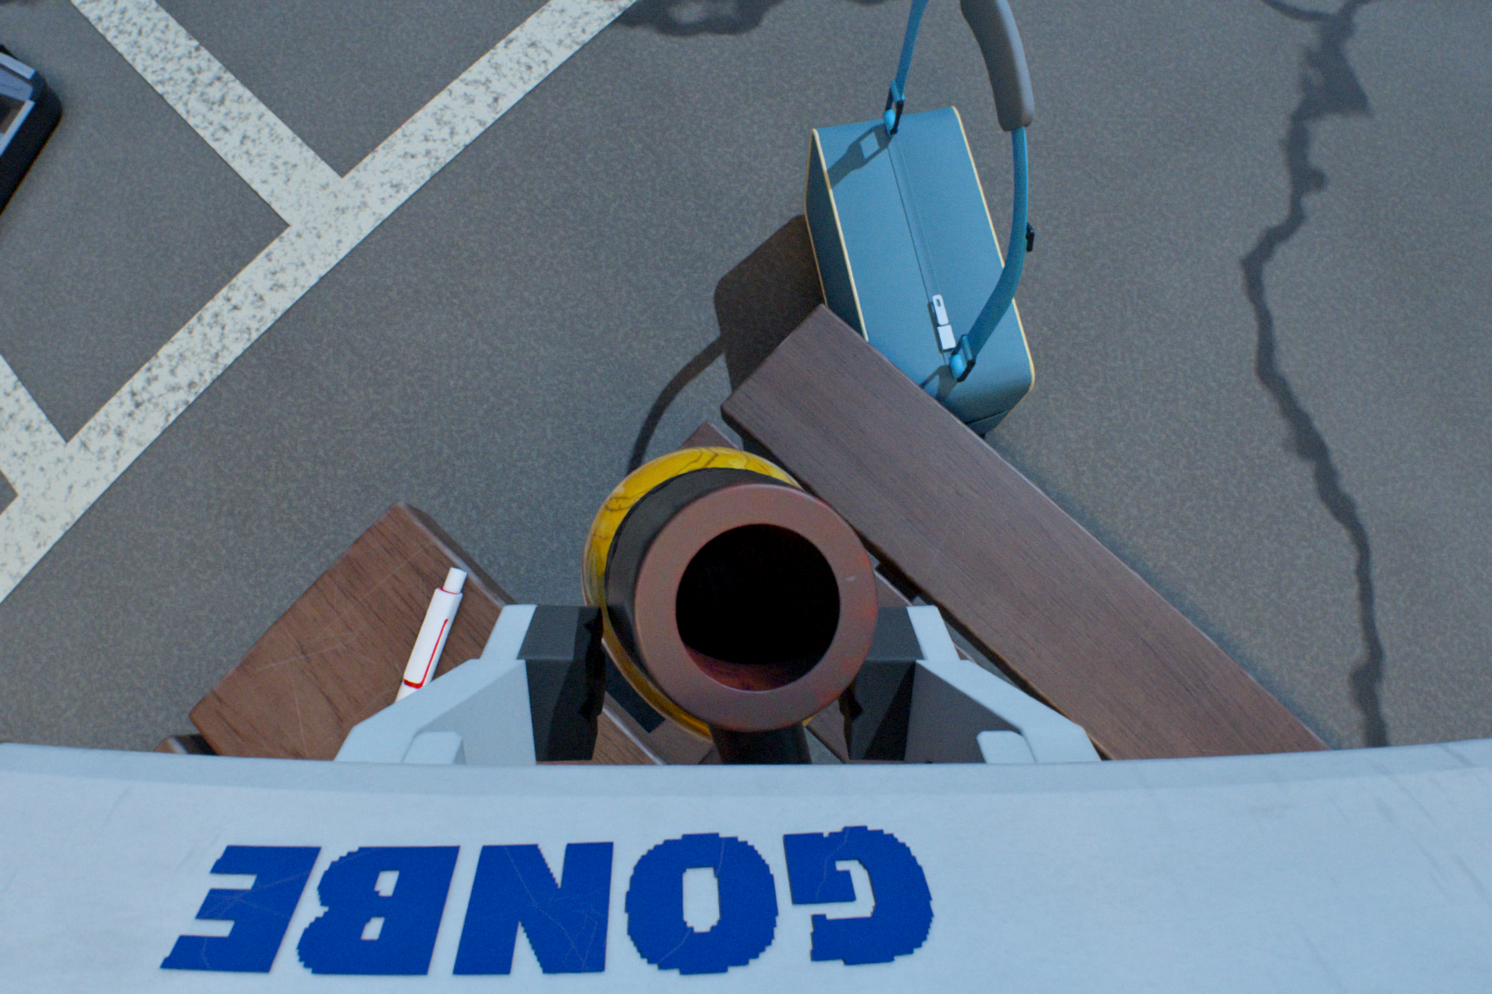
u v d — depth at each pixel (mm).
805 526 108
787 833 79
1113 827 79
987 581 668
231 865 72
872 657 121
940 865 75
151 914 67
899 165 1008
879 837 78
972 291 970
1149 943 68
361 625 374
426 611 375
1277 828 79
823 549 109
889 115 999
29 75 1197
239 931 66
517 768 87
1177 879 74
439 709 106
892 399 700
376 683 369
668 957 66
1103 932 69
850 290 989
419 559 380
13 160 1197
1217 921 69
